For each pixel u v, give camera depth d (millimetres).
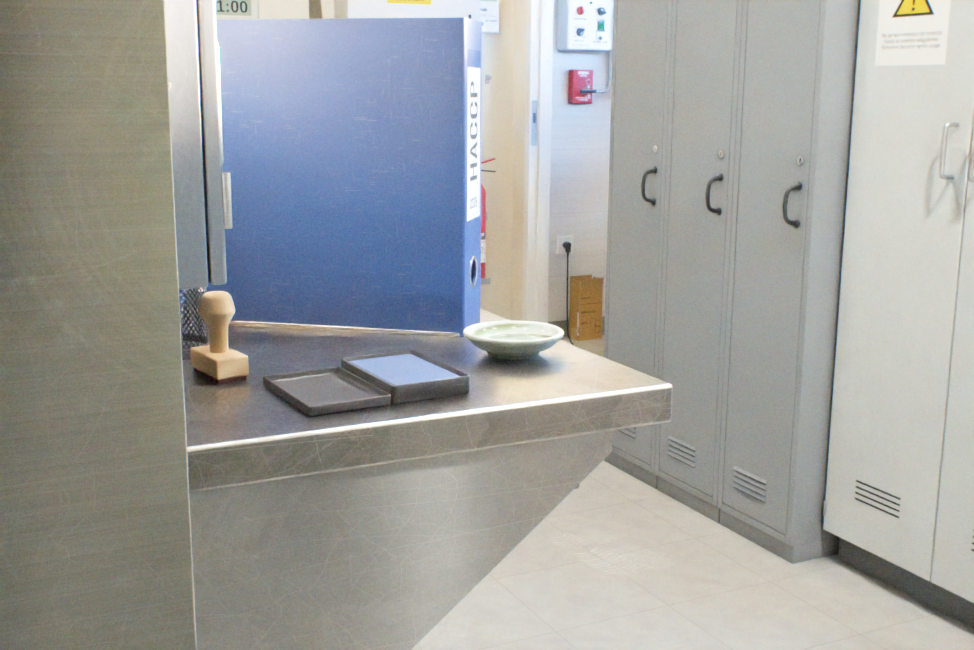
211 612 843
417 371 955
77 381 646
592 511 3183
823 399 2776
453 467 912
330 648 893
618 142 3369
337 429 842
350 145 1137
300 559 867
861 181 2622
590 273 5465
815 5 2583
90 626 676
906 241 2516
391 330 1166
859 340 2671
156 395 668
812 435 2782
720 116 2926
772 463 2856
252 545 847
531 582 2720
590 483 3410
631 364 3407
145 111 635
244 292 1194
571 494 3316
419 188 1130
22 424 637
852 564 2826
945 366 2447
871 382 2647
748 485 2948
